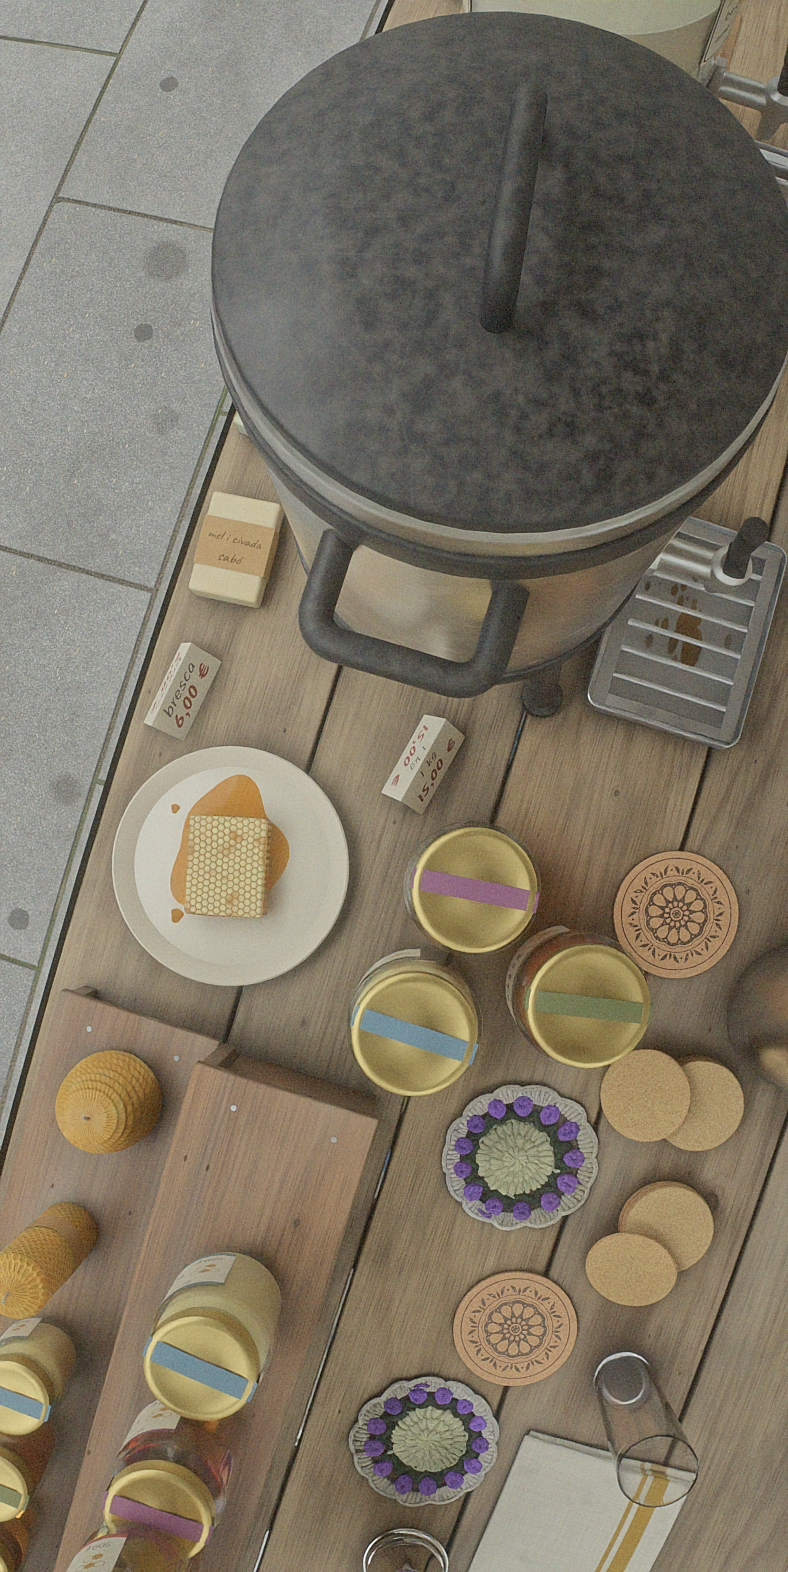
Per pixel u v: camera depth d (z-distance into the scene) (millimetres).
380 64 425
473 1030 776
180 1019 929
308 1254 775
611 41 429
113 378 1780
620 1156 923
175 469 1774
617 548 462
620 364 412
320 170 417
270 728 936
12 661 1765
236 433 945
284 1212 776
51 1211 839
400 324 412
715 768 933
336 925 931
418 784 902
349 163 415
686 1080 895
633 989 777
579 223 412
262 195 423
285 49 1801
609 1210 922
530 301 411
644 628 918
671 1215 903
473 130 415
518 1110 918
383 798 934
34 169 1795
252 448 944
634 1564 902
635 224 413
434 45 425
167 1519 648
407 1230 922
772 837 931
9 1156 925
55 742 1761
